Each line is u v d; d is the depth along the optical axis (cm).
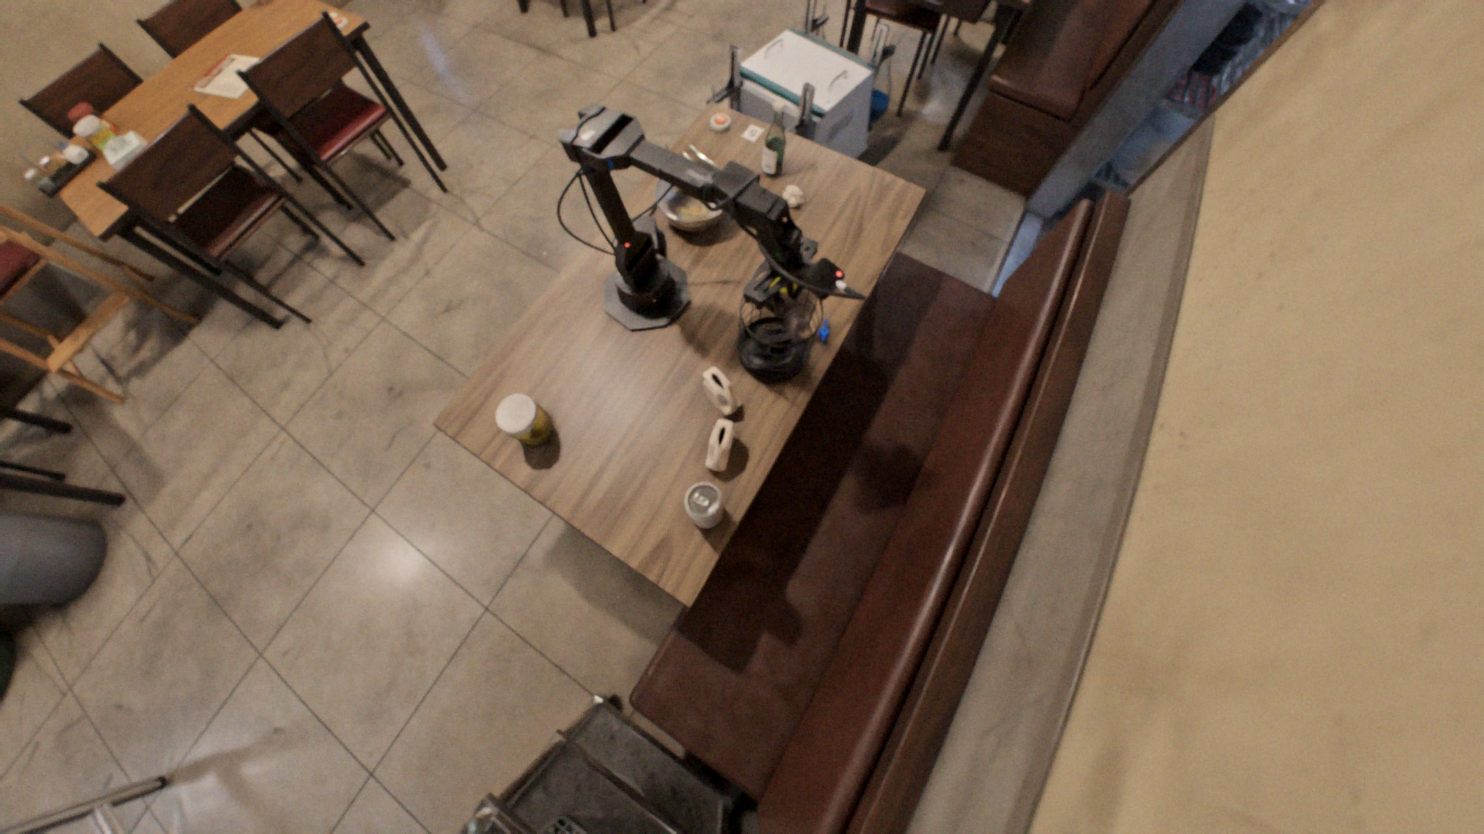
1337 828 21.9
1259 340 45.7
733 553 113.4
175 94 151.4
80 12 192.7
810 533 114.7
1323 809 22.9
